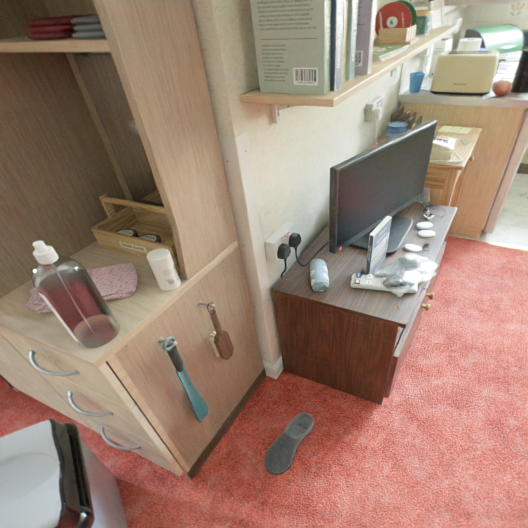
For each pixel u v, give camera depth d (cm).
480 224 223.2
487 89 181.9
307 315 128.2
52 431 97.4
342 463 129.1
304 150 121.9
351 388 147.1
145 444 110.1
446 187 161.4
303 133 117.8
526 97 176.7
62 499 84.0
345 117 143.7
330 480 125.0
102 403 98.5
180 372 100.1
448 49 214.5
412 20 128.6
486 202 213.1
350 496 120.8
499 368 155.4
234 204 102.7
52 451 94.5
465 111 187.9
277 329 147.3
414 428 137.4
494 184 204.8
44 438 95.8
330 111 130.3
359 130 161.7
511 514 113.9
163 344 89.0
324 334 131.2
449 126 188.6
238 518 117.9
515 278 199.2
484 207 215.5
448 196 163.6
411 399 146.8
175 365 95.3
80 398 107.1
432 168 159.4
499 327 173.0
